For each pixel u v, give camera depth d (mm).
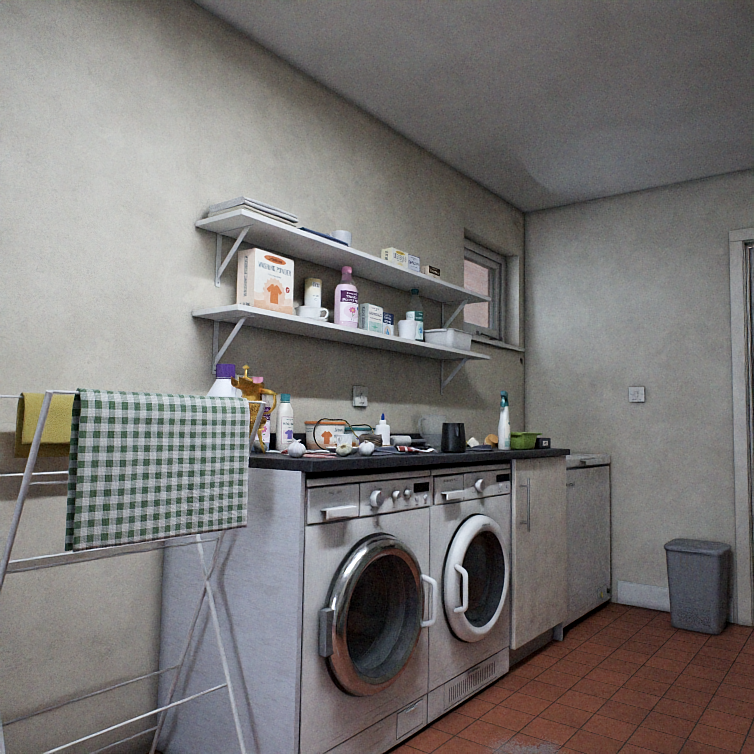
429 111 2918
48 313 1767
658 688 2518
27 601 1700
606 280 3921
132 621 1937
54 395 1679
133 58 1999
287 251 2454
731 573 3419
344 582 1776
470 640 2318
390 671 1920
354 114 2865
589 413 3927
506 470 2651
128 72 1984
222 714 1818
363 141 2911
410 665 2073
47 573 1743
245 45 2367
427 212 3320
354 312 2520
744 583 3367
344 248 2422
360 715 1867
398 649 1983
